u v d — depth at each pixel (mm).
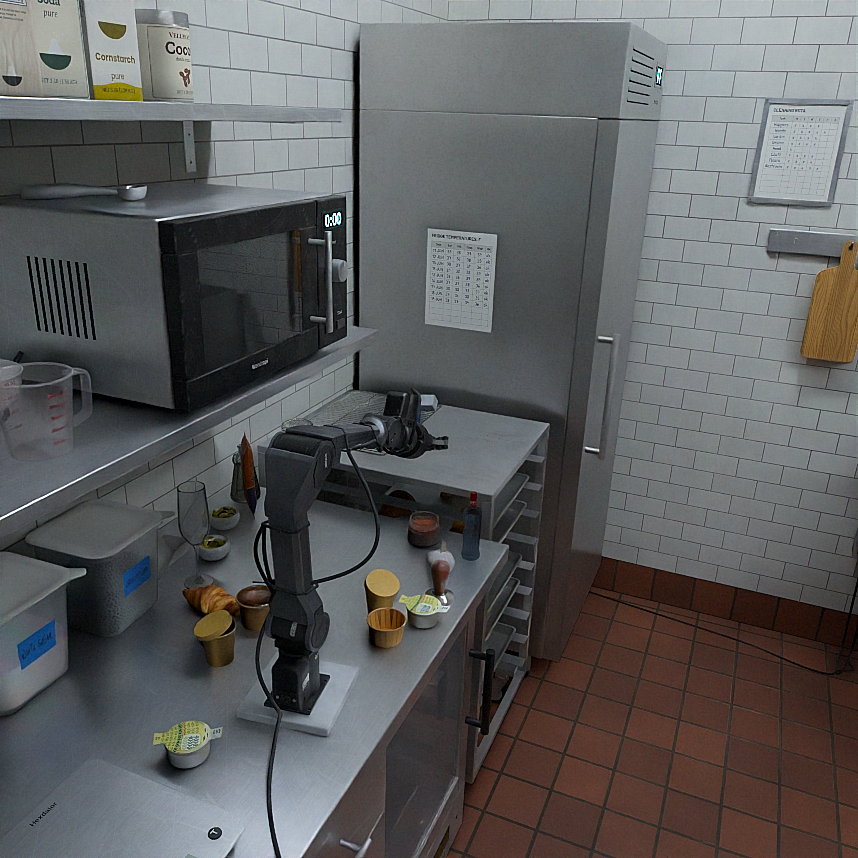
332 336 1535
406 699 1308
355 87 2266
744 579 3013
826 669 2829
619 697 2657
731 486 2914
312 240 1389
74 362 1234
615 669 2792
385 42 2156
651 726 2535
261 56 1847
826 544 2848
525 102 2064
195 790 1119
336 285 1514
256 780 1139
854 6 2306
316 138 2124
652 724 2543
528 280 2218
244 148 1849
